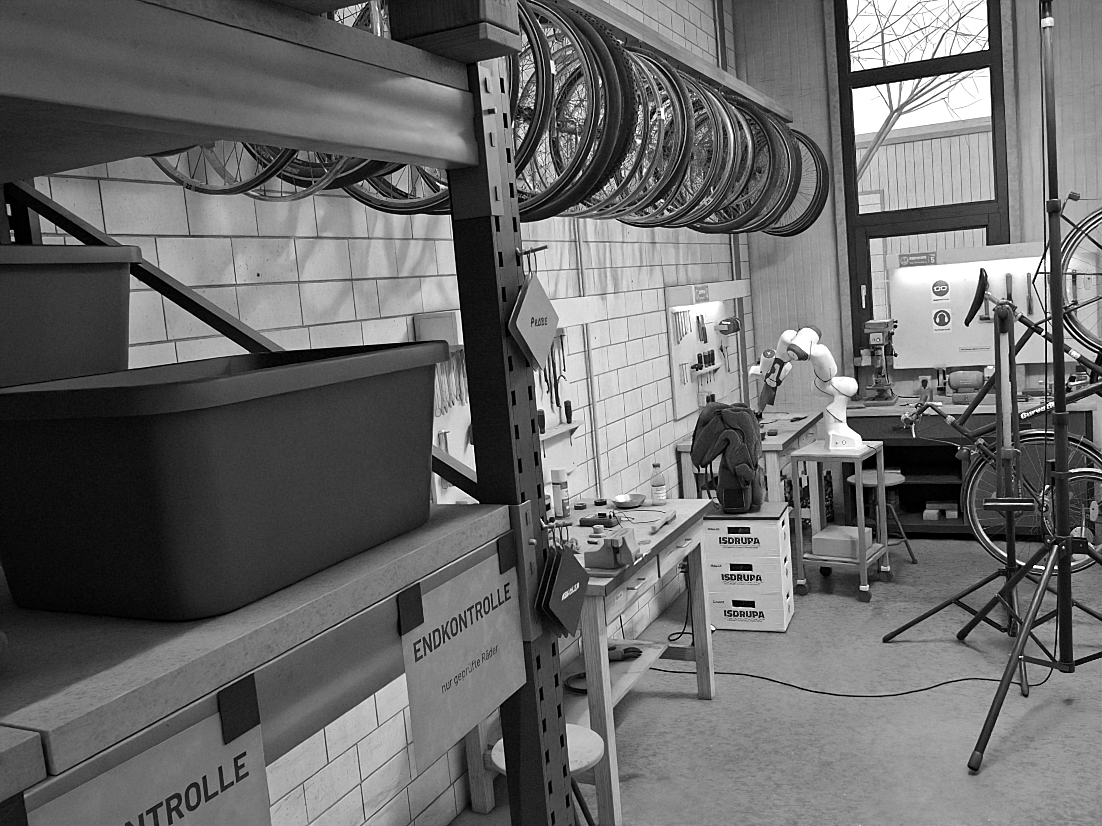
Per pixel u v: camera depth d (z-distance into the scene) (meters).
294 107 1.043
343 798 2.919
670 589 5.573
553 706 1.536
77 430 0.997
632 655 4.147
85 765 0.790
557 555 1.507
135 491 0.983
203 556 0.996
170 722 0.869
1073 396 4.507
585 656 3.221
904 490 6.960
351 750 2.960
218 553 1.006
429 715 1.238
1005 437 4.410
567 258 4.454
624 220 4.216
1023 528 6.087
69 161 1.636
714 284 5.937
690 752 3.803
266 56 1.005
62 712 0.797
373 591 1.146
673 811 3.389
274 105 1.014
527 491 1.479
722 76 5.239
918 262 6.580
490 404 1.446
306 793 2.772
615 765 3.281
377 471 1.246
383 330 3.170
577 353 4.530
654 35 4.282
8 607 1.125
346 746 2.939
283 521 1.090
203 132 0.964
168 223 2.385
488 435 1.455
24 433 1.033
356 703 1.107
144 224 2.319
